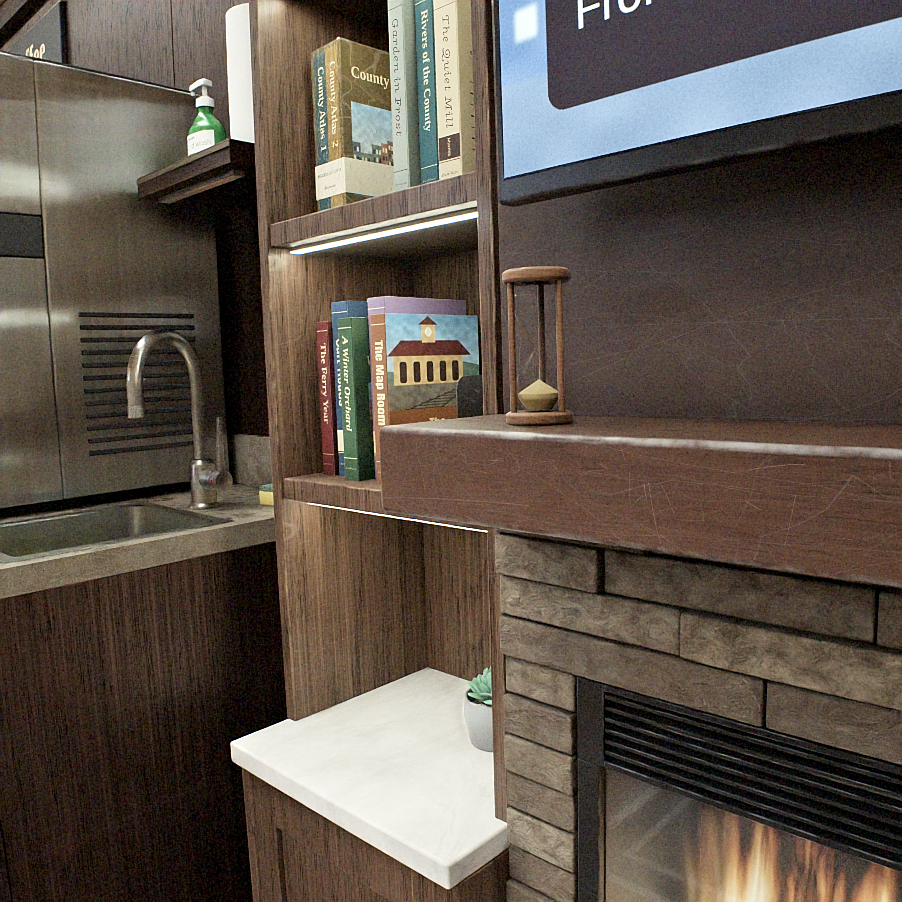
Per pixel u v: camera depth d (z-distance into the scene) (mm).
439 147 873
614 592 707
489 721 994
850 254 554
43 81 1280
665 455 497
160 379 1463
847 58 470
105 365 1383
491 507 603
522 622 781
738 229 609
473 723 1006
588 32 593
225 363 1632
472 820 856
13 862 961
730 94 523
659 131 562
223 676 1173
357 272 1158
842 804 586
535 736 787
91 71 1346
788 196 580
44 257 1305
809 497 437
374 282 1182
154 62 1724
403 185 915
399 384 971
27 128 1267
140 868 1087
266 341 1067
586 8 592
